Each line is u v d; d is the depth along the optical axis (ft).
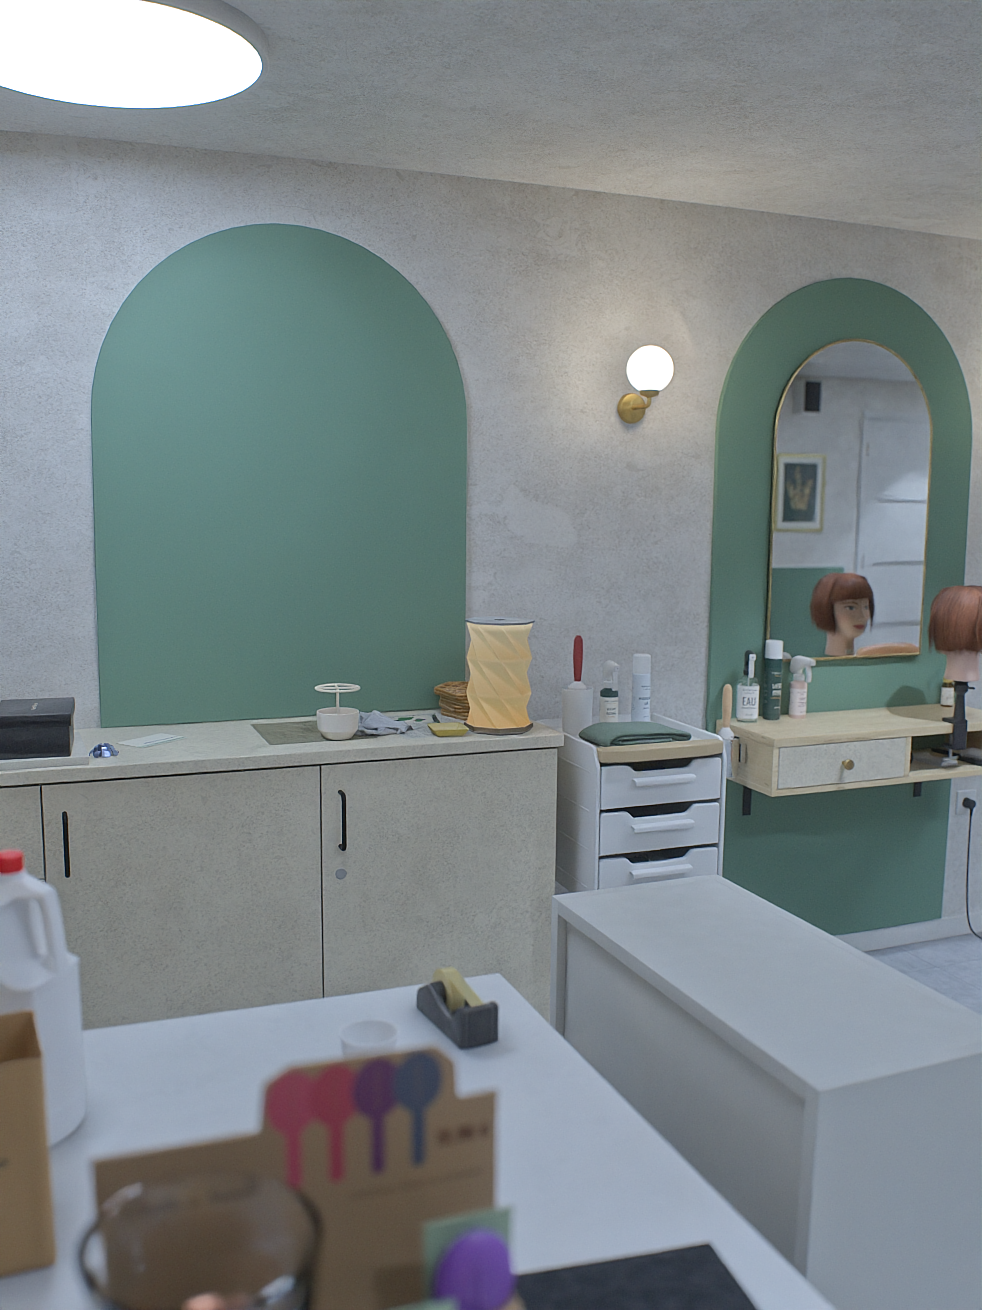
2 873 4.196
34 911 4.358
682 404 10.944
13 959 4.183
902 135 8.573
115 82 7.288
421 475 10.058
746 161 9.356
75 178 8.829
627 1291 3.473
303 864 8.757
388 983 9.130
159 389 9.196
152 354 9.142
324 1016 5.379
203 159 9.145
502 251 10.124
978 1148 4.998
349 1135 2.796
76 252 8.903
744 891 6.987
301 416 9.625
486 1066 4.918
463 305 10.063
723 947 6.107
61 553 9.153
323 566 9.854
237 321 9.342
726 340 11.024
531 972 9.574
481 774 9.184
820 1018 5.261
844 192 10.240
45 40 6.577
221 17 6.338
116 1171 2.602
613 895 6.905
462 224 9.966
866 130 8.480
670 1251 3.665
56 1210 3.853
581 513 10.716
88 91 7.452
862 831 12.285
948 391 11.958
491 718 9.276
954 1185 4.973
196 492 9.402
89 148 8.836
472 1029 5.061
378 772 8.876
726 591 11.301
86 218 8.896
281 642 9.809
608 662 10.314
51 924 4.201
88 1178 4.045
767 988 5.590
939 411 11.948
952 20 6.447
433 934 9.214
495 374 10.247
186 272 9.152
